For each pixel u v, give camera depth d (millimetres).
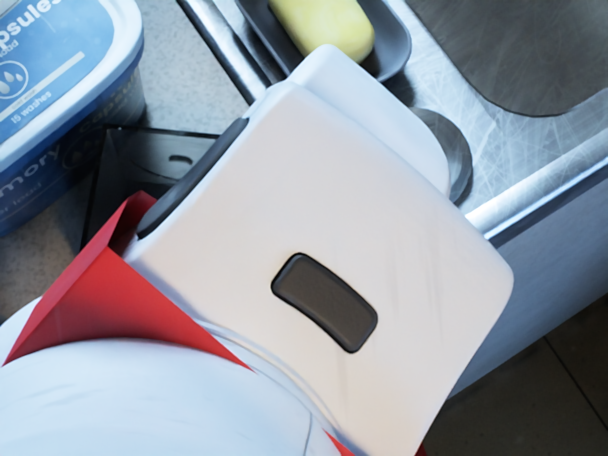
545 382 1532
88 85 556
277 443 178
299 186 206
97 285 185
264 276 205
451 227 216
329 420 207
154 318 188
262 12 671
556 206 679
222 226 203
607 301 1566
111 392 173
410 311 213
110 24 567
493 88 955
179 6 677
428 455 1501
